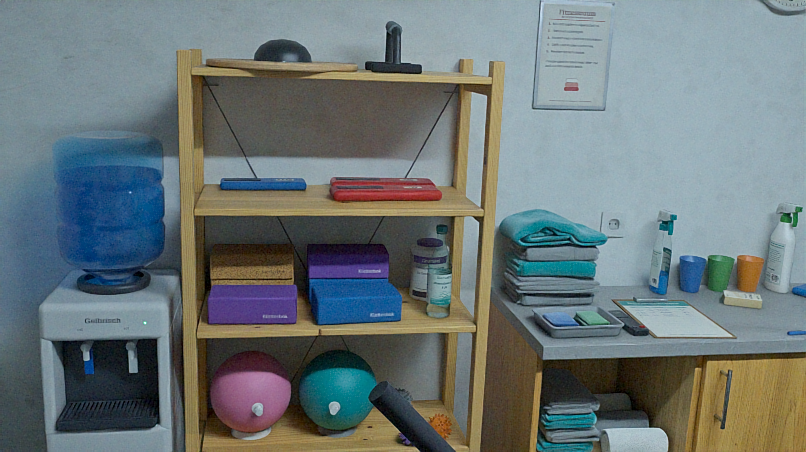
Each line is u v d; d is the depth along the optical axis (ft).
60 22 6.944
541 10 7.598
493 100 6.516
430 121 7.684
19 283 7.381
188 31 7.136
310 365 7.402
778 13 8.030
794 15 8.064
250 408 7.058
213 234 7.579
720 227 8.459
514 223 7.520
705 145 8.220
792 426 7.195
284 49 6.460
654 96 8.008
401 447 7.295
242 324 6.759
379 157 7.680
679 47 7.936
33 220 7.277
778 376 7.050
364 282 7.375
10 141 7.093
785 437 7.209
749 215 8.485
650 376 7.773
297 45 6.552
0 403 7.600
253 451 7.121
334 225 7.756
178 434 7.255
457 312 7.283
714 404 7.004
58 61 7.012
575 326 6.690
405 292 7.819
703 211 8.384
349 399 7.176
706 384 6.945
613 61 7.855
